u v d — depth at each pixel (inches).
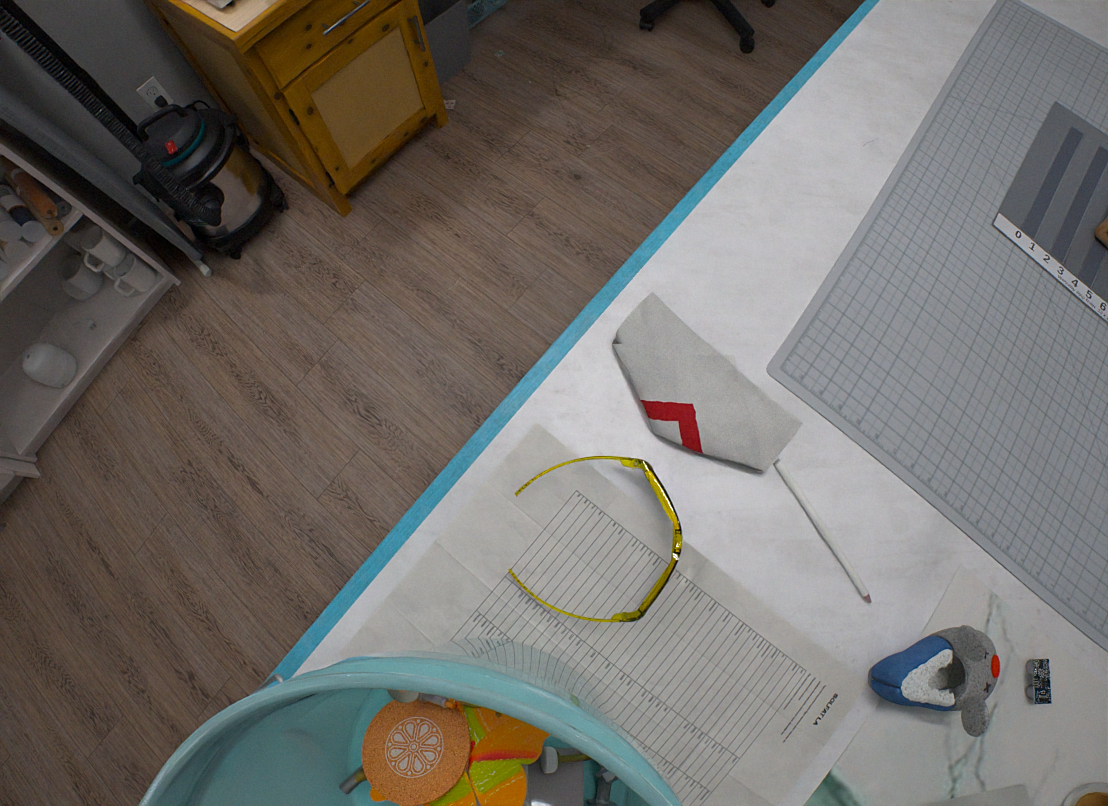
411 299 61.77
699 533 20.31
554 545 20.28
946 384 21.52
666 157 66.46
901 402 21.36
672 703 18.63
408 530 20.53
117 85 50.47
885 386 21.56
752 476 20.83
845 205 24.07
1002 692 18.02
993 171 24.67
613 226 63.78
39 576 53.47
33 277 54.72
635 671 18.99
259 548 54.56
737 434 20.50
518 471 21.04
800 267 23.18
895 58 27.01
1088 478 20.18
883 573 19.65
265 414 58.51
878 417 21.21
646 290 22.96
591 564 20.07
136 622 52.19
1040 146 25.15
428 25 59.47
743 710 18.46
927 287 22.77
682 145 66.98
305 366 59.91
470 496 20.84
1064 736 17.42
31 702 49.53
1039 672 17.65
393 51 52.15
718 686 18.75
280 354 60.38
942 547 19.81
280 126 50.24
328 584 53.56
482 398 58.53
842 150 24.98
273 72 42.30
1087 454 20.48
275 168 67.73
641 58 71.46
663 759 18.06
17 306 54.90
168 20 46.81
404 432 57.70
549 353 22.29
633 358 21.14
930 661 16.66
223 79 51.46
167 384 59.76
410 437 57.55
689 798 17.61
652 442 21.27
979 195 24.22
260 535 54.93
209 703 49.95
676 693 18.73
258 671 51.03
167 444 57.75
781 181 24.43
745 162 24.72
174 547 54.54
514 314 61.00
